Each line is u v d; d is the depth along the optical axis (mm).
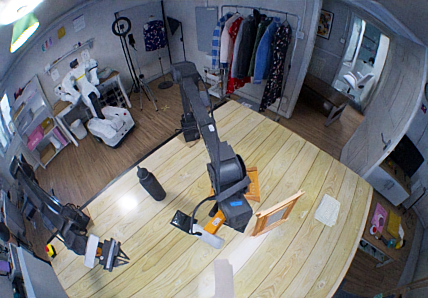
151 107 2675
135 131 2298
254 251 619
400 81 637
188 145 993
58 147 2007
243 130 1084
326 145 2083
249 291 506
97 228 653
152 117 2494
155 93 2977
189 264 586
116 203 753
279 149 977
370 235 884
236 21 1397
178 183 839
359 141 1431
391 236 787
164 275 548
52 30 931
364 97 2707
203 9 1990
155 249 621
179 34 2715
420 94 310
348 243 580
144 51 2659
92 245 275
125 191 801
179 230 683
